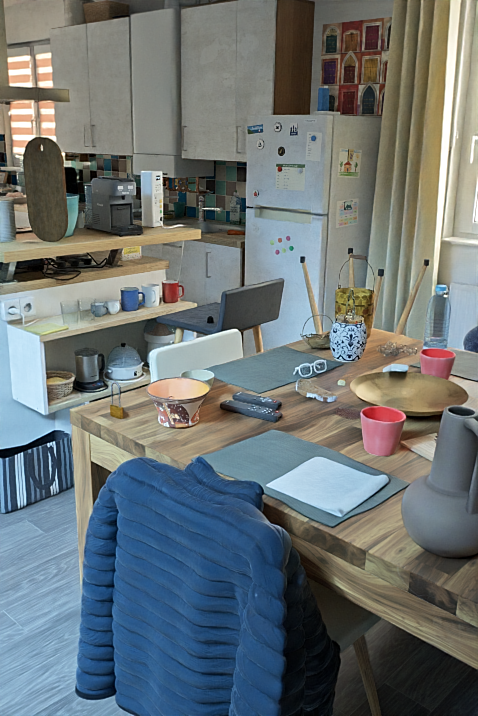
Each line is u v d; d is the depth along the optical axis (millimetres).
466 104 3786
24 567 2556
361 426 1904
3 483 2864
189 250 4492
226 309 2838
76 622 2275
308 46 4225
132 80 4872
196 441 1794
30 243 2775
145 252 4802
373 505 1492
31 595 2403
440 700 1986
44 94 3358
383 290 4104
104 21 4994
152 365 2390
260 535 1278
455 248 3883
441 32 3481
